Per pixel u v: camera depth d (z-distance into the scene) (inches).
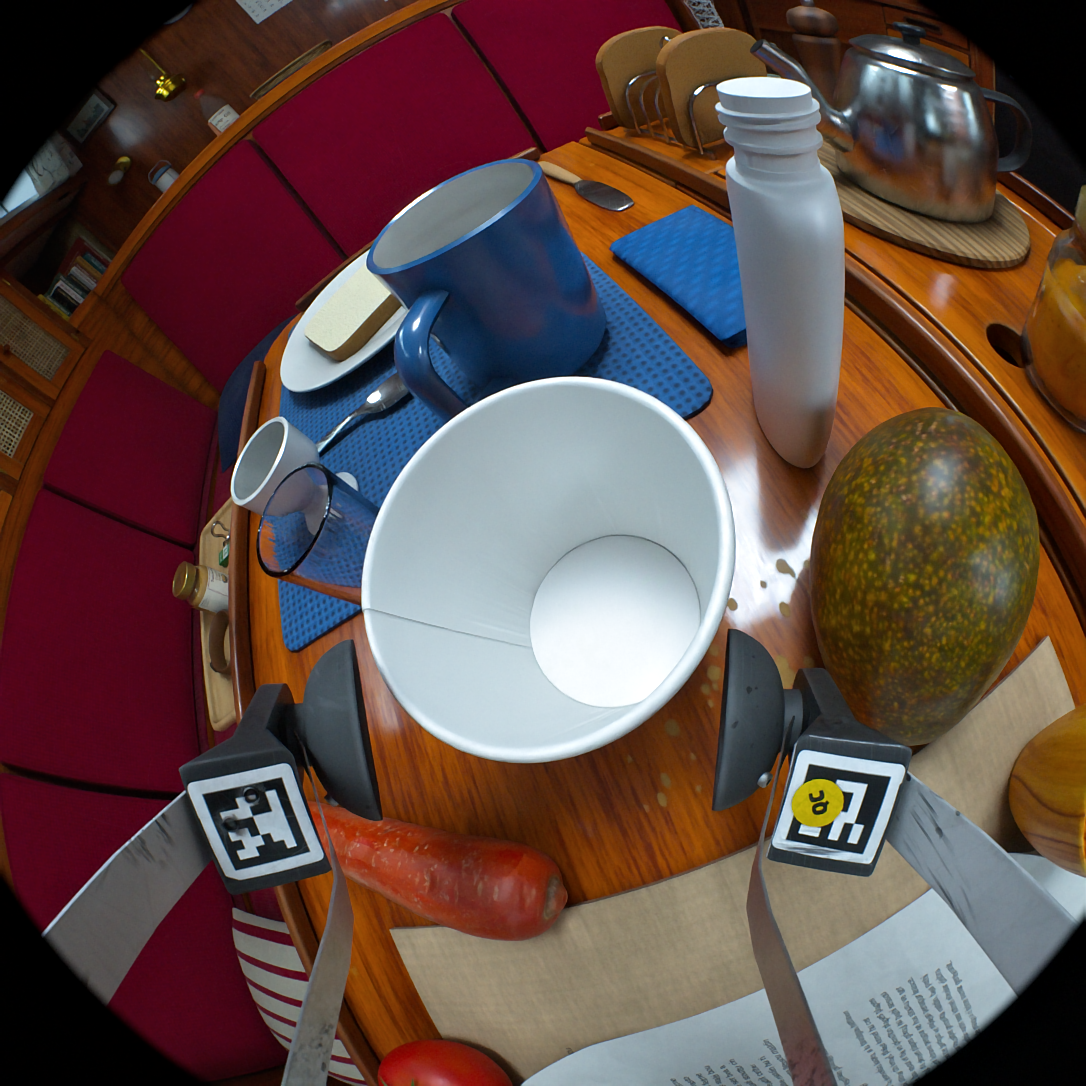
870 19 16.42
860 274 6.32
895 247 7.02
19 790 9.60
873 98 4.77
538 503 6.11
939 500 2.89
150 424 33.43
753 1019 3.40
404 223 6.89
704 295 7.78
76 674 18.19
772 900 4.27
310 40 24.23
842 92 5.46
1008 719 3.75
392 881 4.82
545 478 5.77
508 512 5.98
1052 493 3.90
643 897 4.91
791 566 6.02
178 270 32.17
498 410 4.78
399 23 22.04
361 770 2.77
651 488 5.32
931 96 3.61
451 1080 3.06
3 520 16.07
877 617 3.35
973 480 2.73
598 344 8.14
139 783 19.27
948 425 3.03
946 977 2.38
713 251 8.15
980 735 3.90
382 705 7.71
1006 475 2.65
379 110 28.42
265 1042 11.87
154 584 28.50
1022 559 2.50
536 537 6.55
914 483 3.08
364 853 5.28
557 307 6.88
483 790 6.48
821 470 6.29
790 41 30.95
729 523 3.30
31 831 8.80
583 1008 4.32
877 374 6.38
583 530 6.80
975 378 4.87
